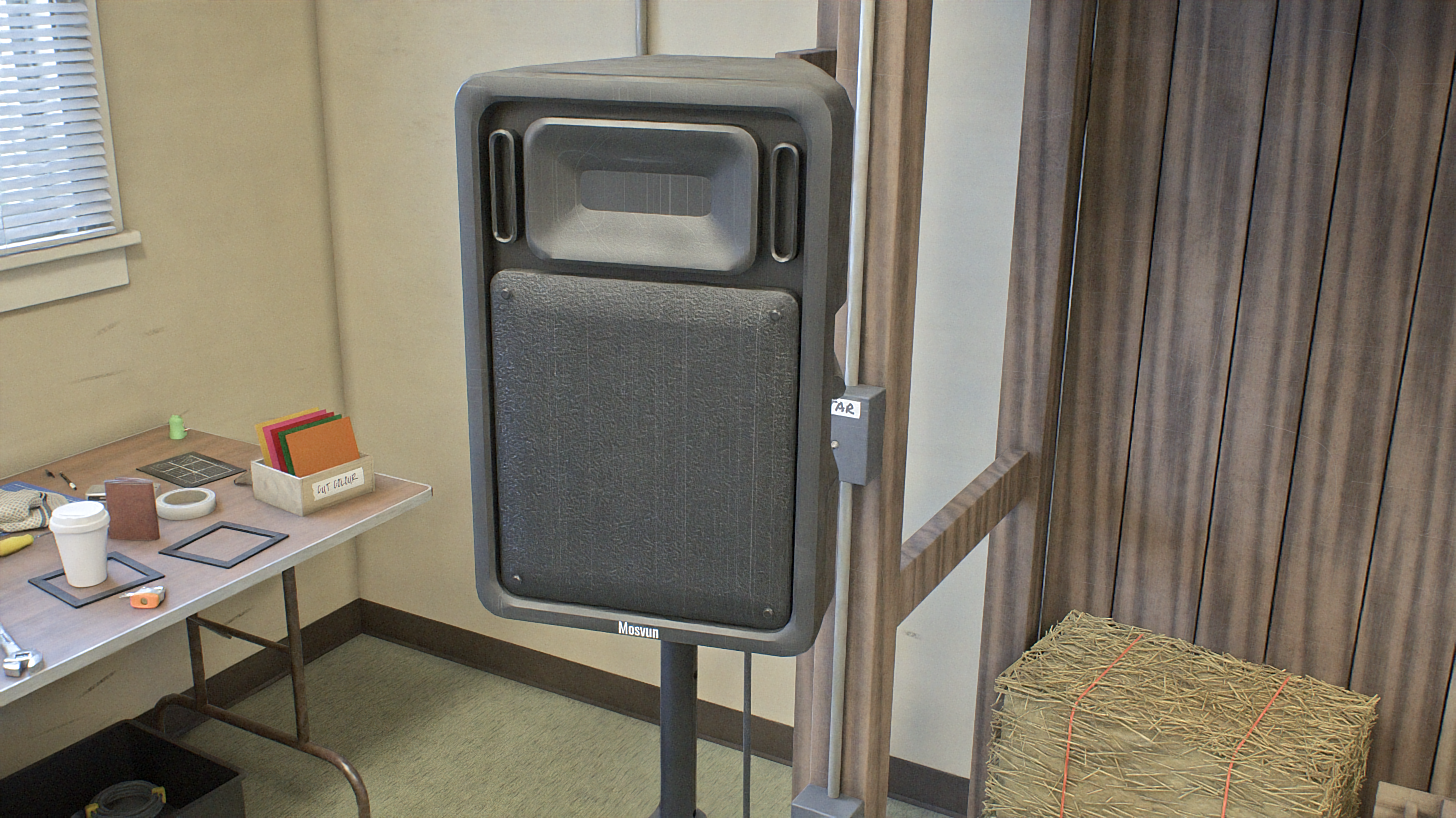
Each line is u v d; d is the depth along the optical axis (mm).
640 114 1061
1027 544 2625
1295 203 2301
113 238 2871
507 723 3371
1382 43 2180
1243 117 2305
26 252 2707
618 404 1116
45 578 2333
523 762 3210
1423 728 2427
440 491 3528
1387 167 2223
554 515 1161
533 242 1093
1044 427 2548
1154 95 2366
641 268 1079
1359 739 2258
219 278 3186
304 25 3284
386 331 3471
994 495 2420
